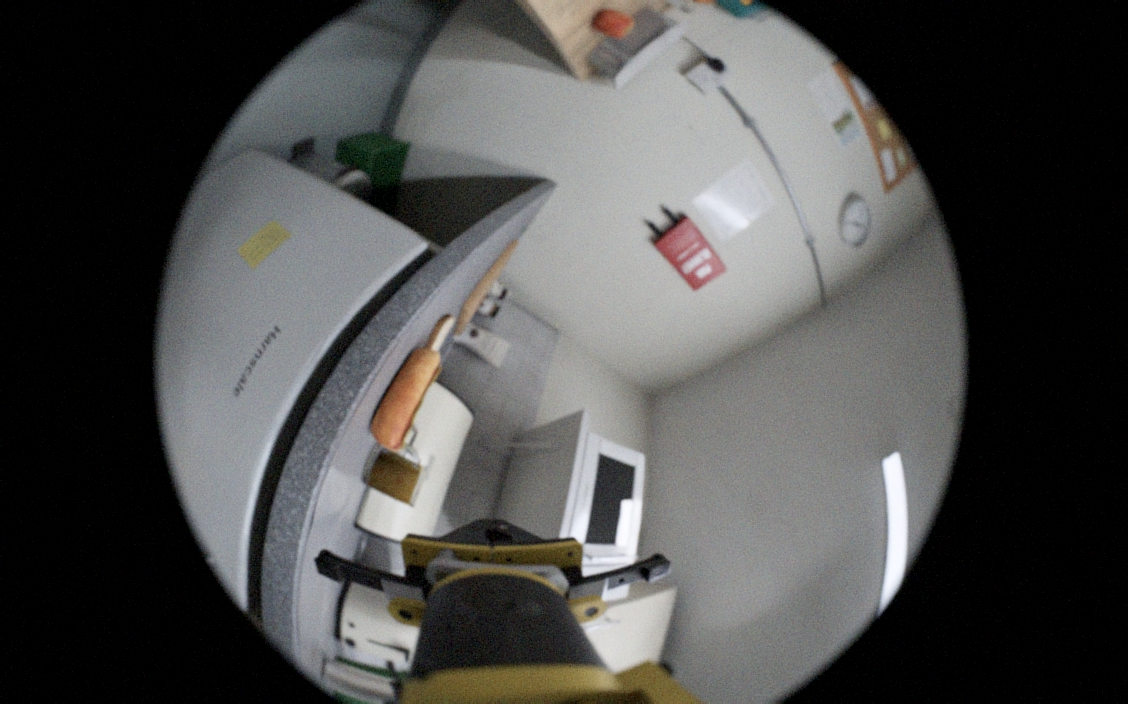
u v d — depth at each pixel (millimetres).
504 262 683
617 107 421
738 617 317
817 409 567
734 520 665
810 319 725
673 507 968
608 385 1335
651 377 1427
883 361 287
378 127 435
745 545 546
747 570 458
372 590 207
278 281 116
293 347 121
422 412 432
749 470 745
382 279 213
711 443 1001
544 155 601
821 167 252
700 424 1121
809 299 682
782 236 555
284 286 122
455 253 285
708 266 749
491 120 498
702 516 808
